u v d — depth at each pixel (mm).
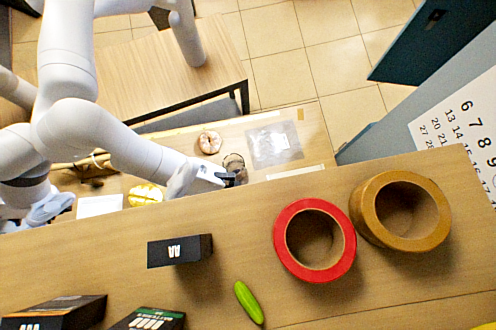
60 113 321
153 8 1742
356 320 329
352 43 2015
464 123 500
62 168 831
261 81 1961
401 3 2085
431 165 376
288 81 1954
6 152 402
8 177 413
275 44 2037
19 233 368
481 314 329
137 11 649
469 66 473
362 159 908
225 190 375
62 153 352
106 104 1044
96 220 369
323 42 2027
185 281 345
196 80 1063
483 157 478
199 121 1617
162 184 461
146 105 1039
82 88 379
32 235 367
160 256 283
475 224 355
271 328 329
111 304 342
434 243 305
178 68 1079
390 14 2065
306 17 2088
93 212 874
